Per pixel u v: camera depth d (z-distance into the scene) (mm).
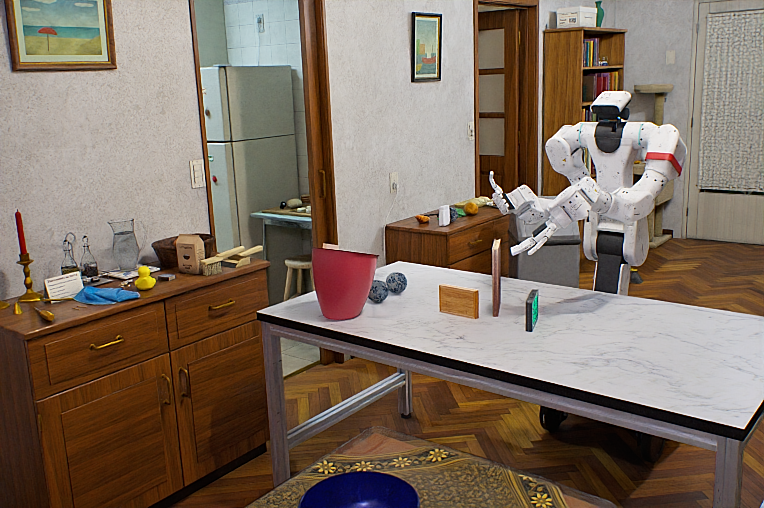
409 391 3463
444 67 4692
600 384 1980
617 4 6775
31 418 2355
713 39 6345
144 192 3050
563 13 5661
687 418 1789
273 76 4886
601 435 3245
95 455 2493
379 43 4153
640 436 3027
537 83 5699
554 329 2412
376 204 4288
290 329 2642
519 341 2318
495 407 3556
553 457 3077
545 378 2033
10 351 2350
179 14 3093
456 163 4925
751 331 2325
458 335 2393
